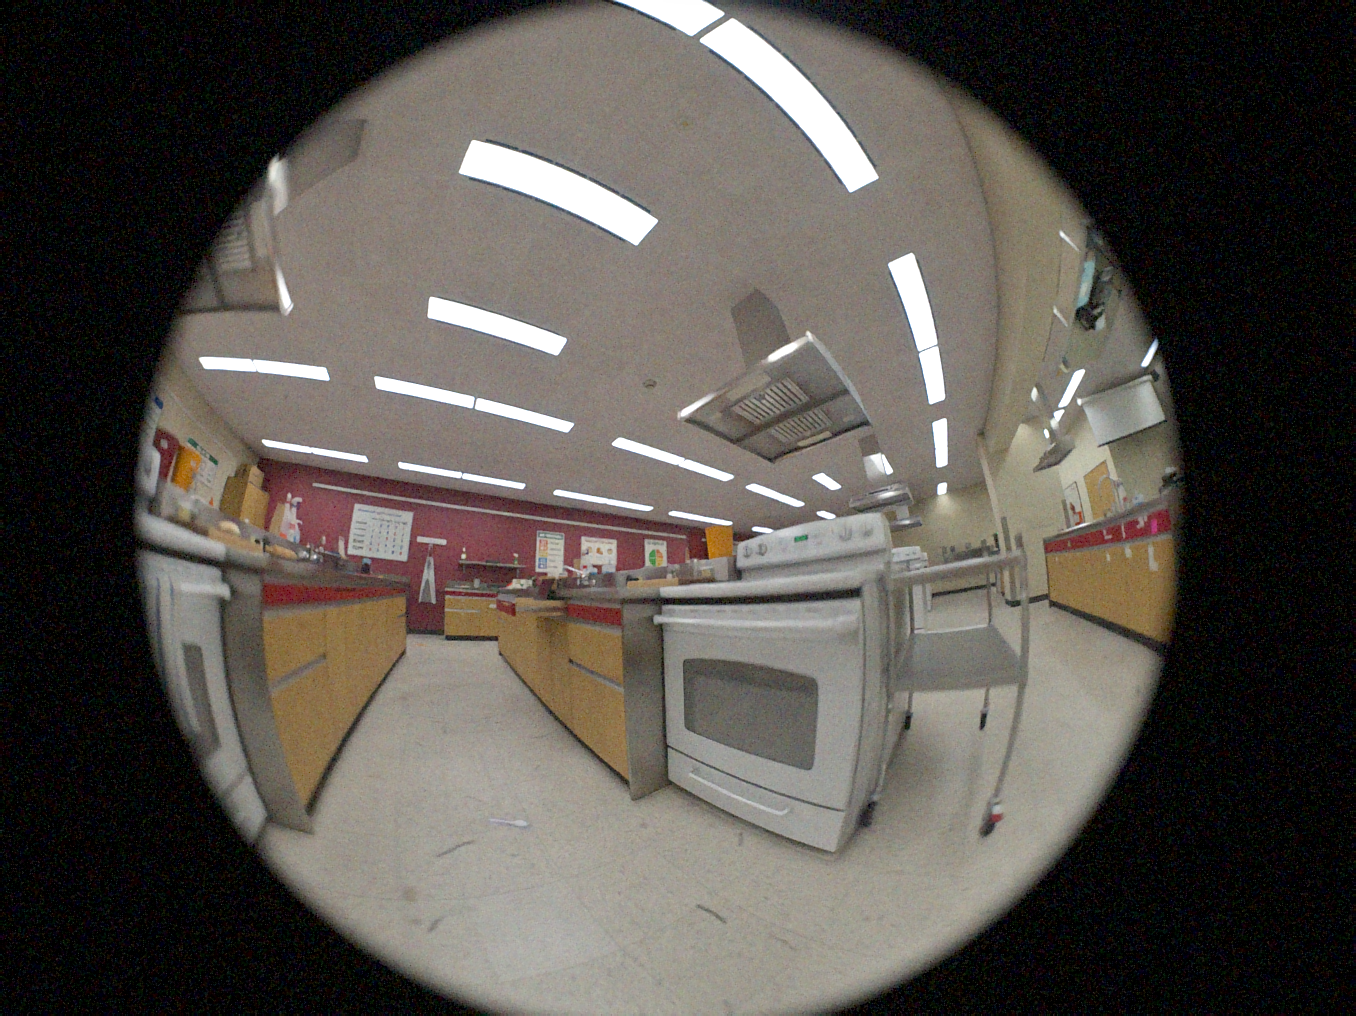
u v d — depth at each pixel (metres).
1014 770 0.294
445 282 1.245
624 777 1.003
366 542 3.612
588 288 1.553
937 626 2.839
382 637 1.627
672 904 0.341
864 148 0.468
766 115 0.453
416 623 3.937
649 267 1.431
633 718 0.968
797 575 0.769
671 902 0.349
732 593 0.887
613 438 3.571
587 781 0.984
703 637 0.963
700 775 0.848
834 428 1.588
